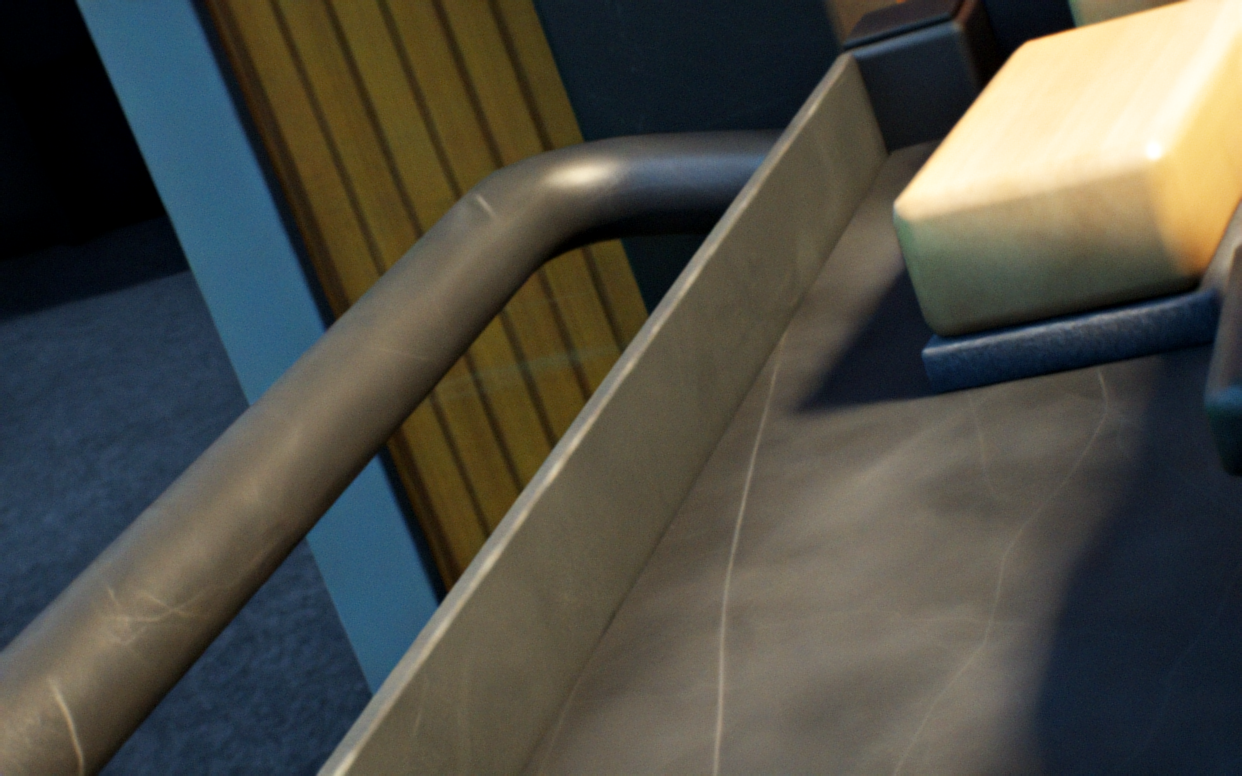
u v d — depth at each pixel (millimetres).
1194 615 328
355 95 750
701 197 614
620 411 417
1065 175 412
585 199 617
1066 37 488
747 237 492
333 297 779
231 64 758
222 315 783
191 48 750
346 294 777
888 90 588
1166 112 419
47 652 407
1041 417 409
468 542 799
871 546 385
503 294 578
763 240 500
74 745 397
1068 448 393
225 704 2871
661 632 383
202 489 459
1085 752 306
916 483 402
